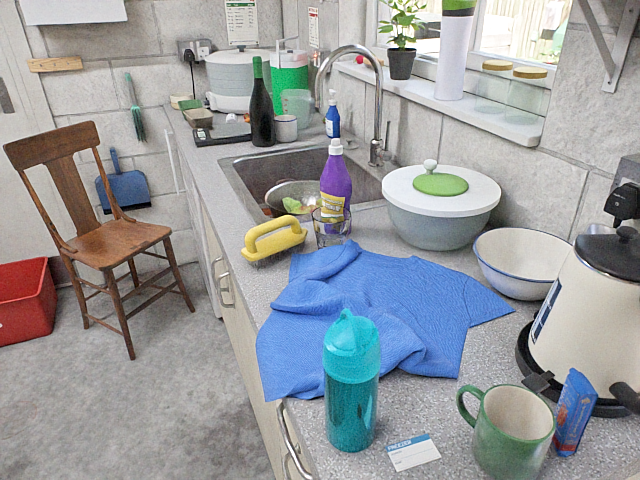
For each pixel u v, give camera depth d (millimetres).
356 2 1646
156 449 1610
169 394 1819
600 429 610
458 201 932
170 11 2021
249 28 2172
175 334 2120
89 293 2407
